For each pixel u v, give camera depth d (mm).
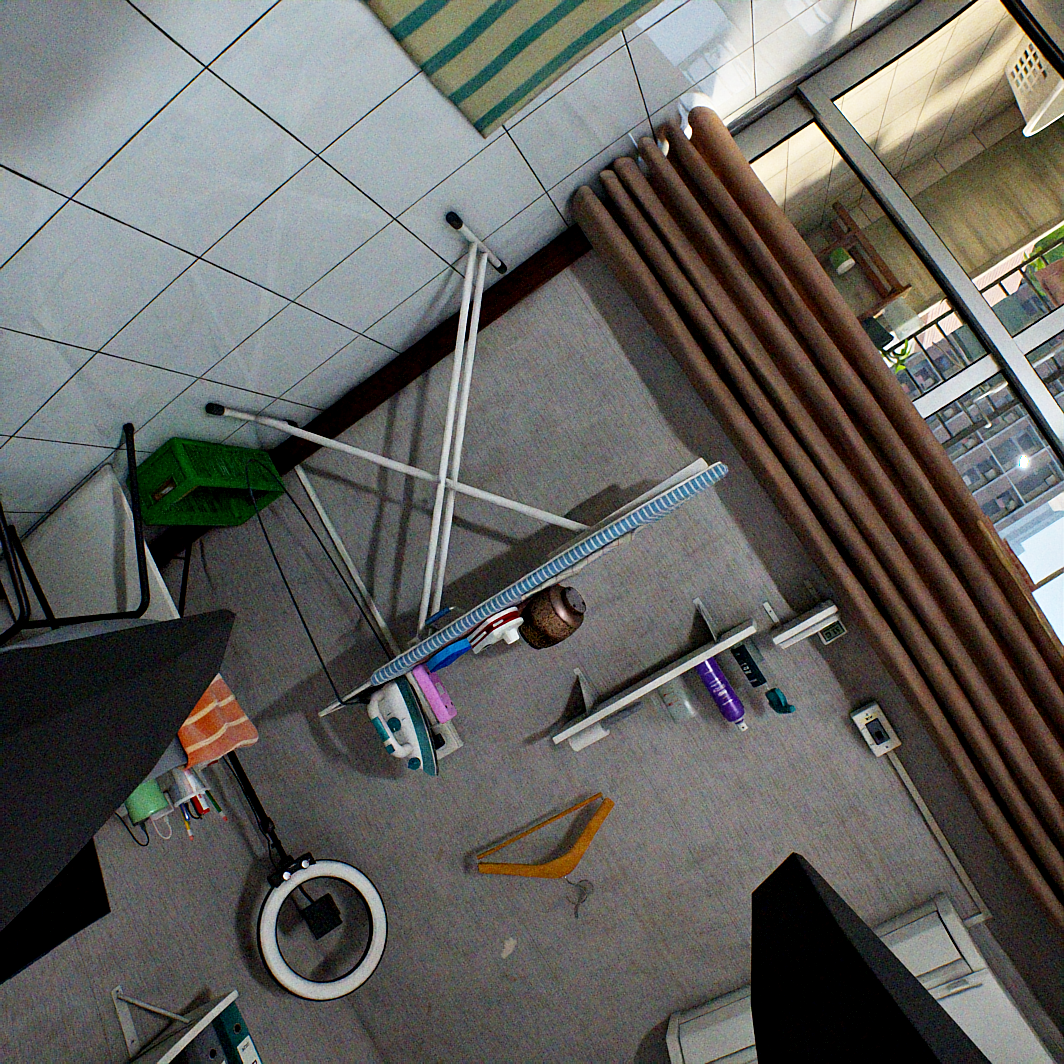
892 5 1806
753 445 1694
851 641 1813
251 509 2243
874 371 1635
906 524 1590
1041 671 1504
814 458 1674
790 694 1849
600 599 1987
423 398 2145
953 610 1588
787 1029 81
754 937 94
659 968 1921
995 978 1545
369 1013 2156
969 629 1563
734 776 1882
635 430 1971
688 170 1774
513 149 1583
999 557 1491
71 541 1830
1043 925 1672
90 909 1525
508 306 2063
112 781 71
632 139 1791
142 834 1914
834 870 1807
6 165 974
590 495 2001
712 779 1897
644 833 1941
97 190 1086
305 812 2224
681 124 1843
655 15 1411
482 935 2060
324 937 2201
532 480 2048
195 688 84
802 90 1930
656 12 1404
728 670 1892
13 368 1319
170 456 1878
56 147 986
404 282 1826
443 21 1154
